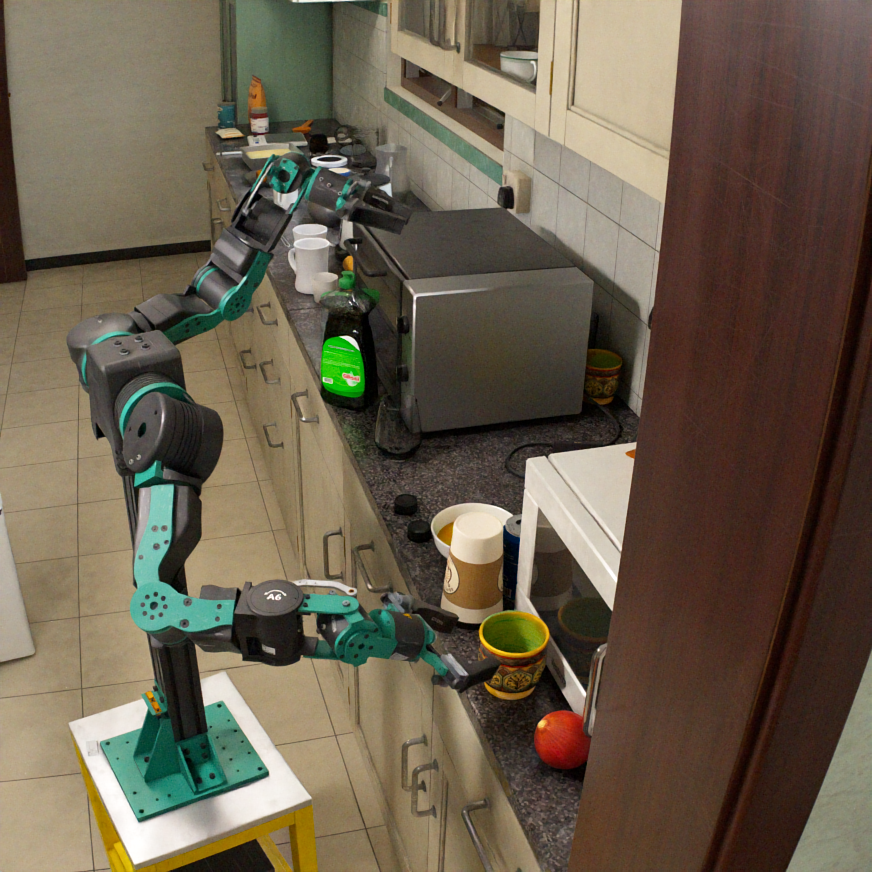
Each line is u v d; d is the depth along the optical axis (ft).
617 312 6.722
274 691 8.341
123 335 4.680
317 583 3.884
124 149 16.601
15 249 16.297
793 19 1.256
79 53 15.600
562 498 4.125
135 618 3.711
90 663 8.527
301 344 7.573
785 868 1.832
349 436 6.314
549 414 6.434
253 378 11.109
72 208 16.803
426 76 11.639
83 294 16.064
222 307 5.183
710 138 1.515
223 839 5.184
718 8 1.424
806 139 1.284
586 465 4.343
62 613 9.100
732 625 1.631
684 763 1.836
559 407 6.430
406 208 5.186
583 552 3.915
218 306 5.204
